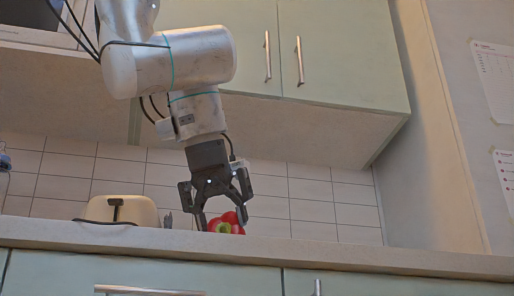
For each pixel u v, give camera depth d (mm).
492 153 1366
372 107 1523
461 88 1468
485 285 999
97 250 864
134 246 858
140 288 813
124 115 1535
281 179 1725
